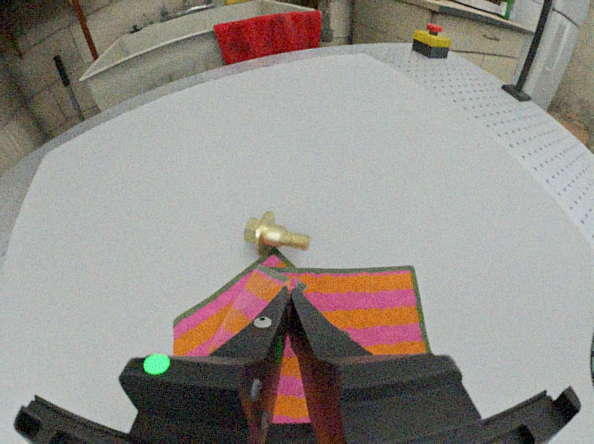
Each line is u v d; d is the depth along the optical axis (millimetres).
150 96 418
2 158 516
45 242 219
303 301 103
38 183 293
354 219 218
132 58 412
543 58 823
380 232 209
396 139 283
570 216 207
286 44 517
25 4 378
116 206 243
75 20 567
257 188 244
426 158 262
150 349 157
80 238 220
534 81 953
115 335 162
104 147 321
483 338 148
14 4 343
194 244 210
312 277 185
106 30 672
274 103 343
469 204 222
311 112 323
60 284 187
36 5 414
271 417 77
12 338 147
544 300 155
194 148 291
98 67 468
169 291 185
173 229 221
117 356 152
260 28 474
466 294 170
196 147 292
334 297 175
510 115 340
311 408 76
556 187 236
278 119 316
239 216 225
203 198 241
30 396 117
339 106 330
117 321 169
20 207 267
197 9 726
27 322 160
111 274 194
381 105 332
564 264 171
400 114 317
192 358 52
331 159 264
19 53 496
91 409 124
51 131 830
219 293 182
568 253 177
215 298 179
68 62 672
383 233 208
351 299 174
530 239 193
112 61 575
